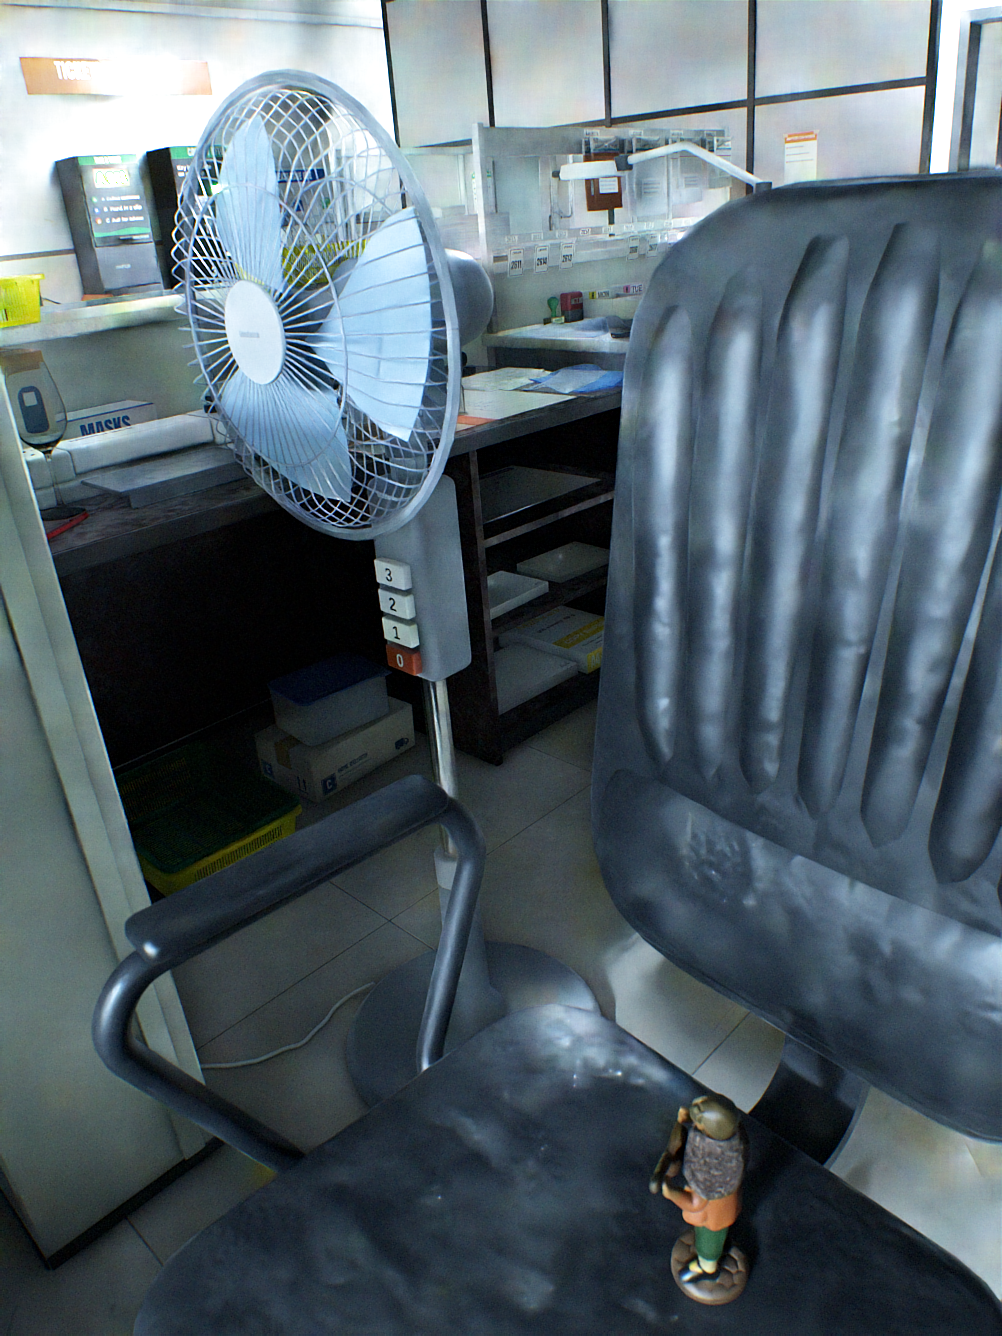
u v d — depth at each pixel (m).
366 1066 1.378
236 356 0.940
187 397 2.131
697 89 5.957
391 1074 1.356
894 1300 0.648
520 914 1.704
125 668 2.137
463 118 7.304
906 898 0.667
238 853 1.797
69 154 6.934
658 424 0.736
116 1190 1.198
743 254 0.678
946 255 0.575
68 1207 1.151
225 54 7.566
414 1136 0.800
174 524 1.414
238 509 1.485
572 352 2.657
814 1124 0.860
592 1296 0.662
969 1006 0.632
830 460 0.647
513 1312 0.656
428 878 1.815
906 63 5.094
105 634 2.083
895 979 0.670
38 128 6.738
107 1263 1.159
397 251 0.785
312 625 2.484
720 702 0.749
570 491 2.250
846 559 0.638
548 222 3.247
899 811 0.653
